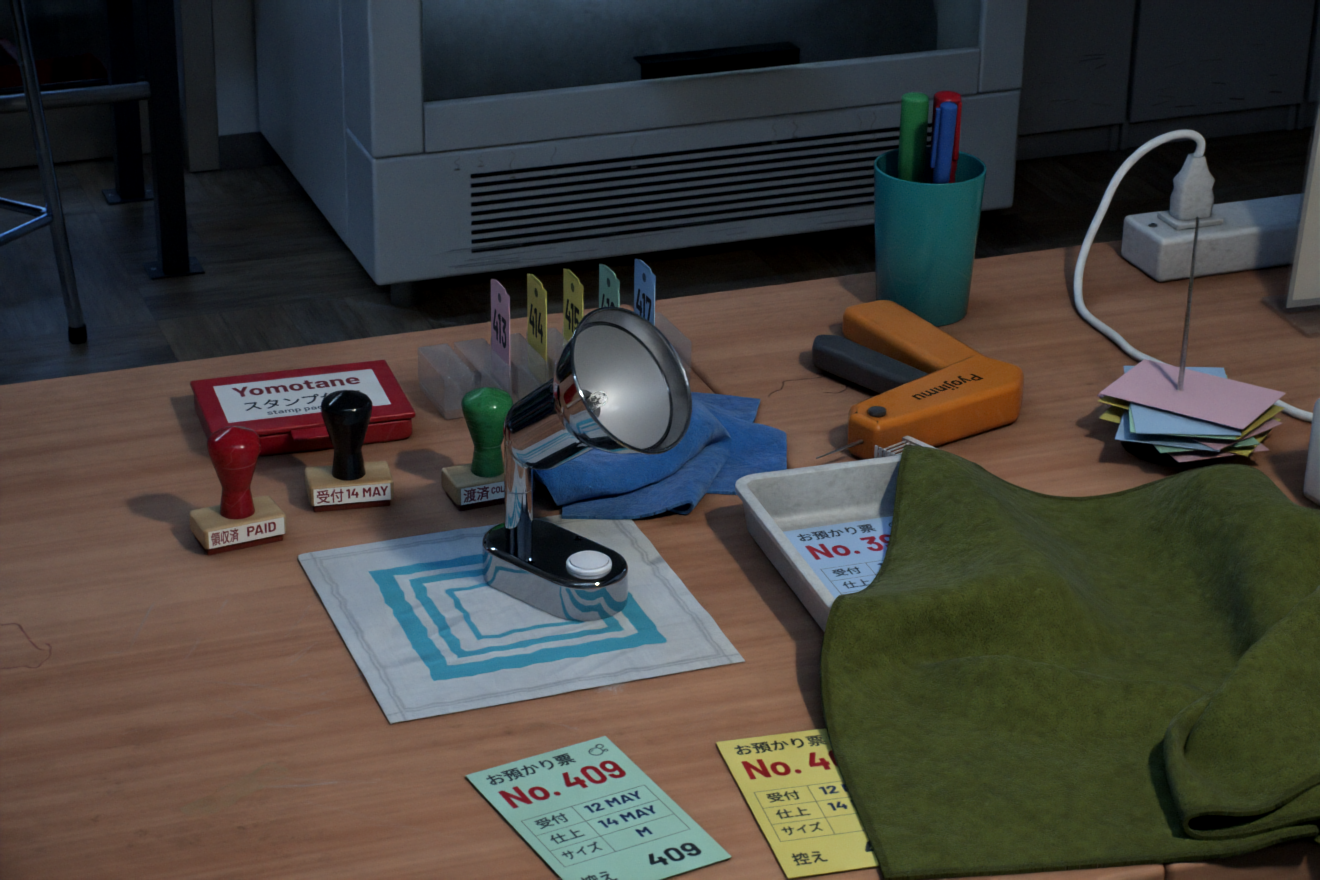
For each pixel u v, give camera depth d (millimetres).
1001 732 1266
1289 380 1640
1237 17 4668
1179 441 1509
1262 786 1208
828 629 1304
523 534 1390
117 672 1310
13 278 4115
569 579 1354
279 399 1548
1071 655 1326
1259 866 1198
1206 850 1186
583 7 4149
